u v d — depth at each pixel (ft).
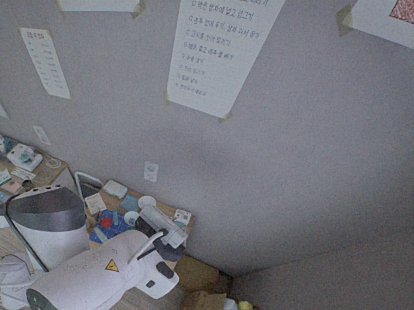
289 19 0.959
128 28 1.357
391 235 1.722
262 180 1.982
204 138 1.894
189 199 2.940
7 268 2.009
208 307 3.352
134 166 2.880
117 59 1.600
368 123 1.158
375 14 0.804
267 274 3.528
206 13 1.094
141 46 1.427
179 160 2.331
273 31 1.029
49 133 3.172
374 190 1.483
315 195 1.809
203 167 2.240
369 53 0.916
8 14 1.654
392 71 0.925
